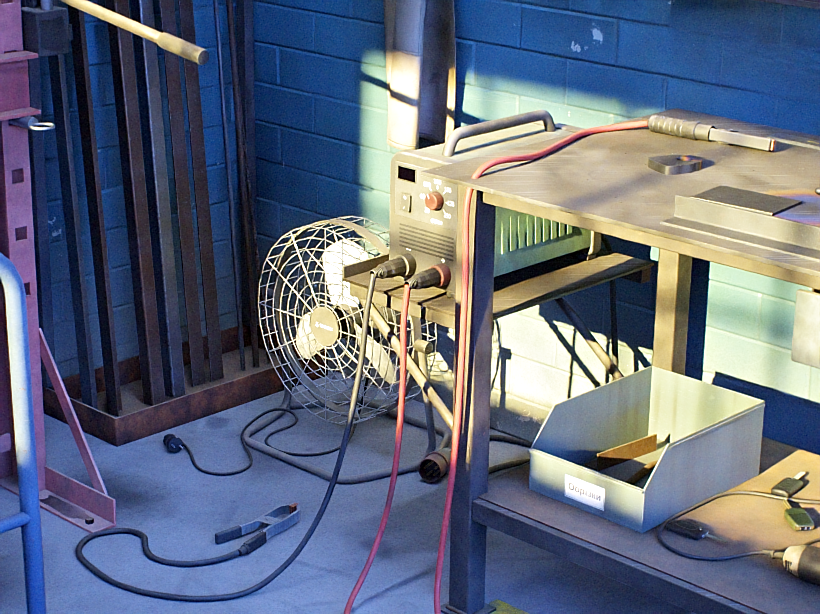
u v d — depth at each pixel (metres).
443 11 4.070
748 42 3.536
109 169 4.335
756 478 3.419
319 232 4.541
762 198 2.978
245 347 4.760
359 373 3.452
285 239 4.638
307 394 4.466
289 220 4.611
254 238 4.574
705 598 2.982
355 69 4.322
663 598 3.046
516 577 3.557
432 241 3.414
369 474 3.974
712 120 3.545
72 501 3.839
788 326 3.617
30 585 2.539
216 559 3.590
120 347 4.489
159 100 4.239
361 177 4.390
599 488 3.235
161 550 3.649
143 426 4.183
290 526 3.760
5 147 3.629
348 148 4.400
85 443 3.769
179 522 3.772
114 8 4.112
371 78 4.291
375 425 4.283
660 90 3.710
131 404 4.372
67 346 4.367
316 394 4.120
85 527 3.730
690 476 3.260
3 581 3.516
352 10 4.287
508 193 3.013
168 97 4.299
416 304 3.416
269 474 4.008
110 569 3.568
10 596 3.459
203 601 3.440
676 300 3.648
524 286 3.494
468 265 3.146
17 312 2.415
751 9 3.516
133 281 4.296
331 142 4.437
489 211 3.164
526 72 3.950
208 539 3.699
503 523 3.275
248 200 4.557
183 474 4.003
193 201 4.547
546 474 3.319
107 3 4.126
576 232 3.597
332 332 4.028
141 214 4.245
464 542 3.351
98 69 4.245
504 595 3.485
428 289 3.470
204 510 3.829
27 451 2.477
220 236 4.640
